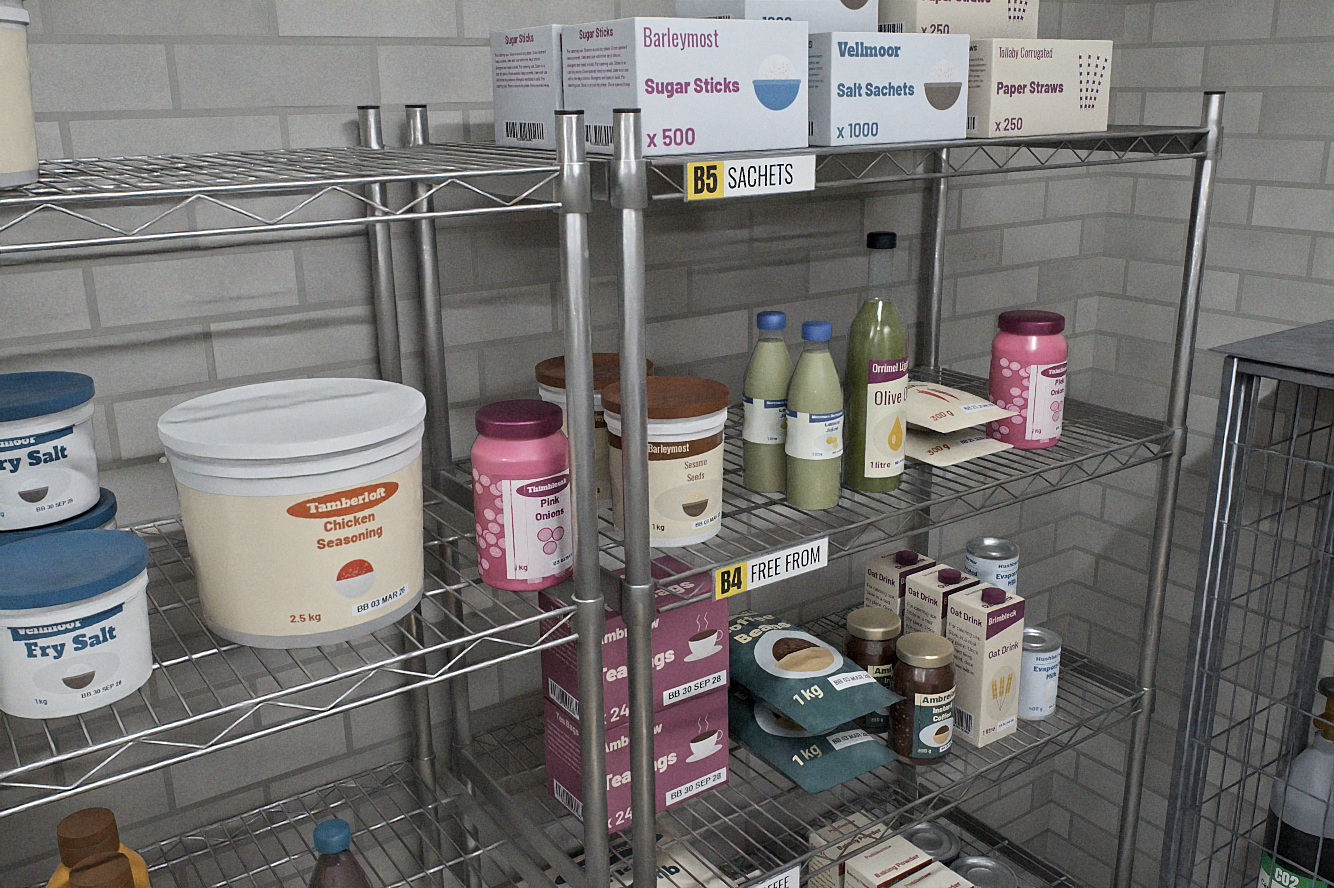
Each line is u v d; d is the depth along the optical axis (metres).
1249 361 1.629
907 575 1.669
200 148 1.288
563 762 1.445
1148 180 2.139
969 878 1.770
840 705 1.436
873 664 1.588
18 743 1.325
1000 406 1.532
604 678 1.358
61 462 1.001
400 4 1.375
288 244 1.366
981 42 1.301
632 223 1.035
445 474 1.474
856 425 1.363
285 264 1.370
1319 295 1.925
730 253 1.737
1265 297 1.999
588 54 1.119
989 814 2.471
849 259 1.875
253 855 1.523
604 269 1.619
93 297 1.262
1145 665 1.728
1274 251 1.973
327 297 1.407
